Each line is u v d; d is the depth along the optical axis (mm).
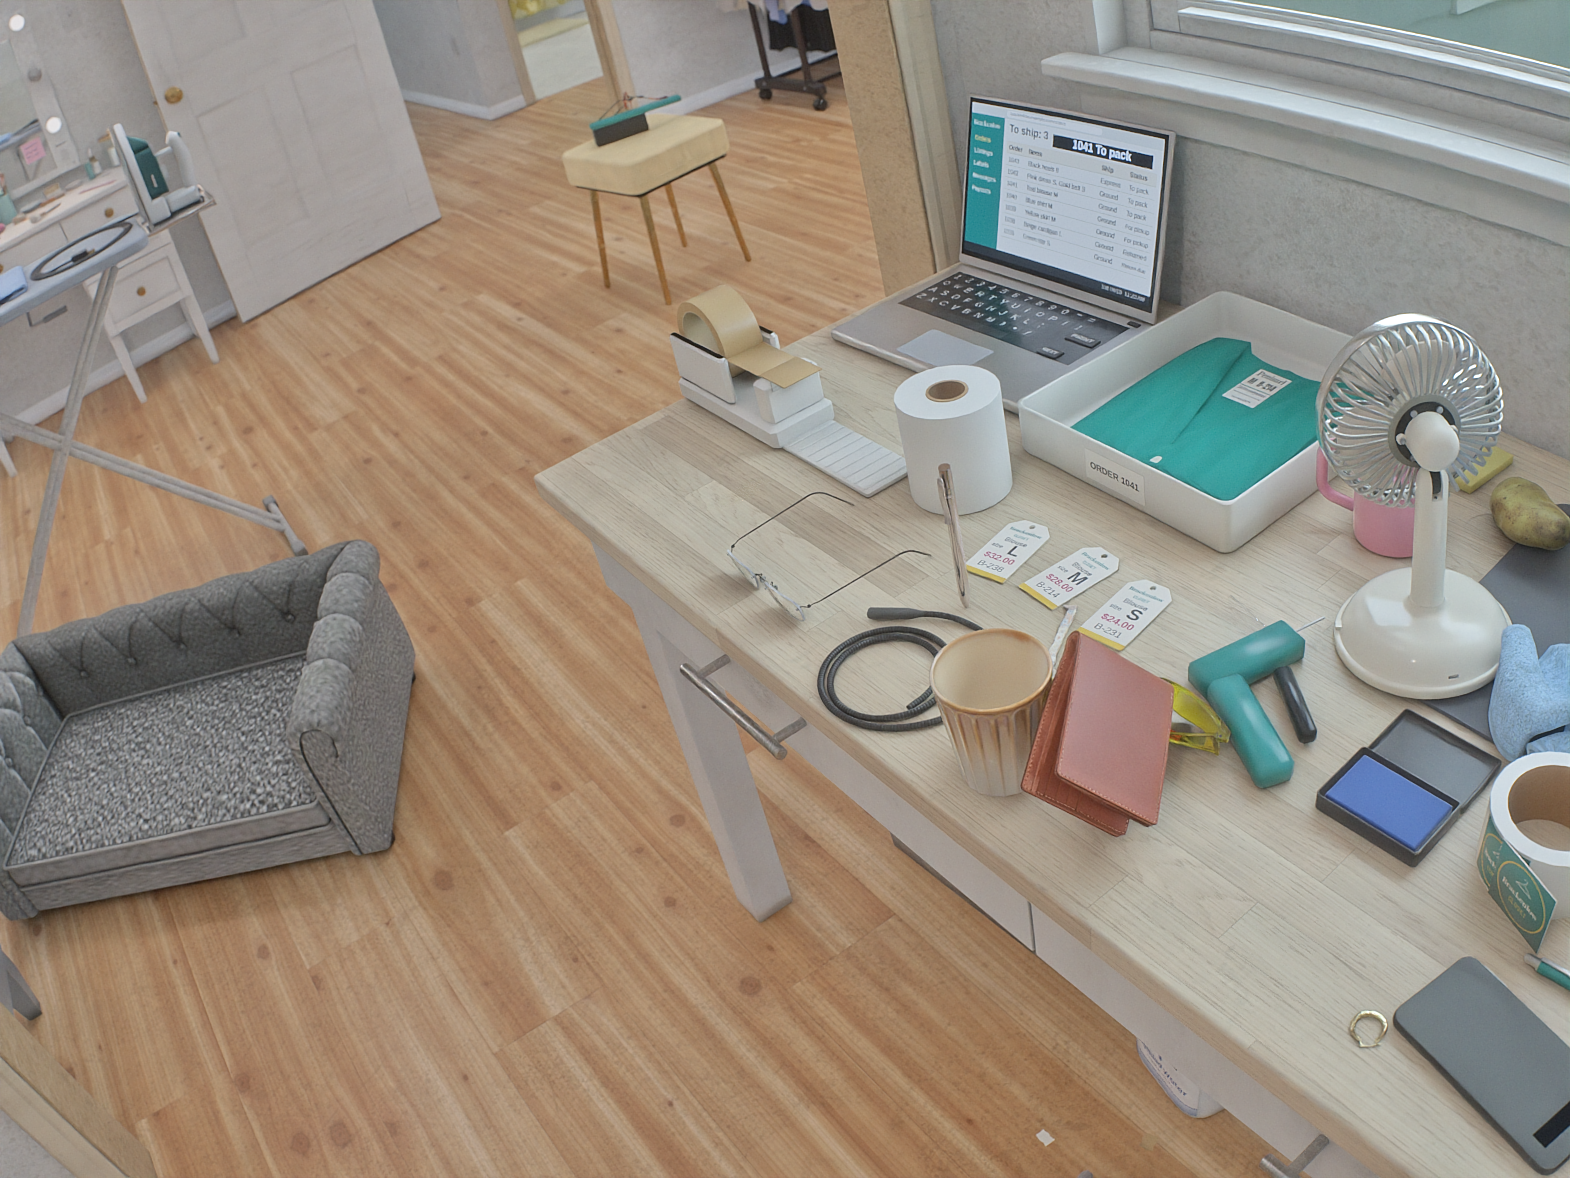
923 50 1495
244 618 2276
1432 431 816
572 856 1991
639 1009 1728
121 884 2046
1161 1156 1385
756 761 2085
